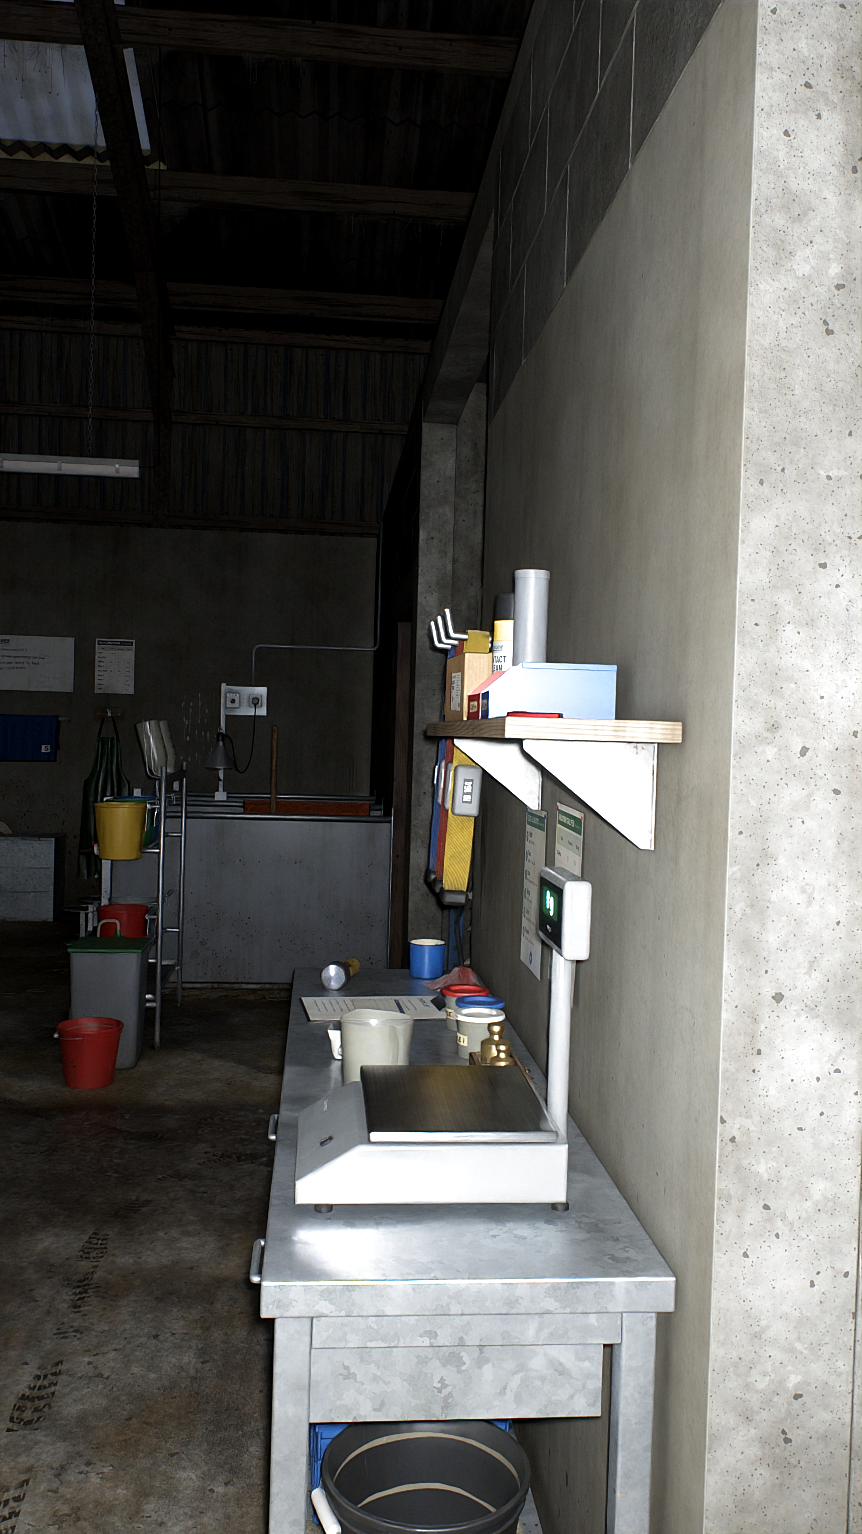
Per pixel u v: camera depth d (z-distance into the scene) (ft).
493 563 9.700
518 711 5.056
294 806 24.940
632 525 5.336
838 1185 4.042
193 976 21.520
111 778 31.332
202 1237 11.600
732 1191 4.009
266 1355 9.445
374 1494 5.778
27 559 31.119
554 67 7.543
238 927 21.569
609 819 4.835
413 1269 4.370
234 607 31.633
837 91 3.942
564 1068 5.328
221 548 31.562
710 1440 4.025
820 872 4.007
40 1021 19.829
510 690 5.235
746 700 3.968
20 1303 10.171
